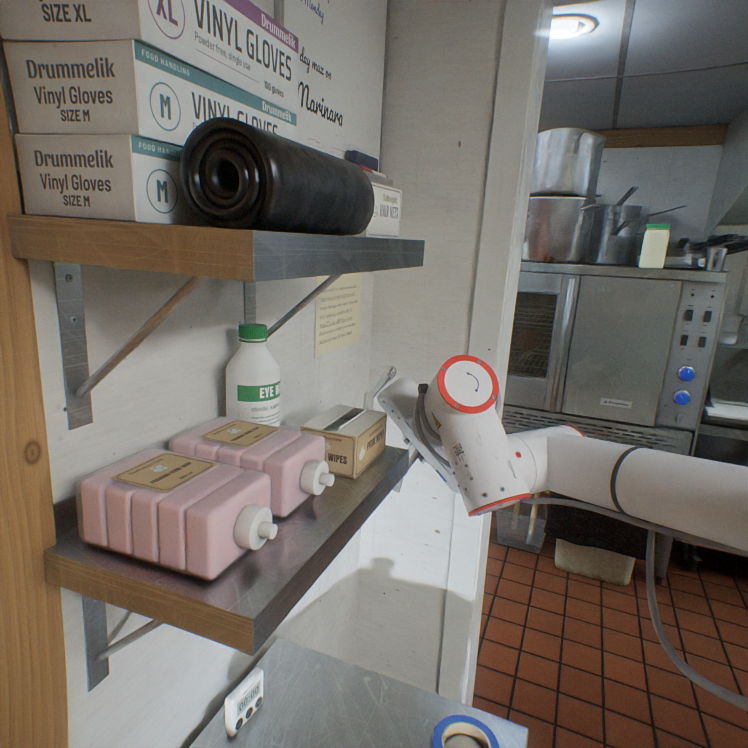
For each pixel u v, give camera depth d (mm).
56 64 431
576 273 2514
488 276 1162
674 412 2537
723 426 2653
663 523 573
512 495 635
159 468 560
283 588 501
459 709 890
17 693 543
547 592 2626
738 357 2861
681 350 2473
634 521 606
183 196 470
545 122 3154
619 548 2615
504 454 657
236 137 411
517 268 1242
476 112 1116
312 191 462
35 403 510
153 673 740
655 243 2380
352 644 1494
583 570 2762
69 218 440
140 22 401
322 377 1087
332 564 1279
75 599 602
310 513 631
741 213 3043
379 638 1483
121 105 418
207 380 753
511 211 1118
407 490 1357
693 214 3221
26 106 451
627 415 2562
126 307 608
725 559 3014
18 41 442
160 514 503
